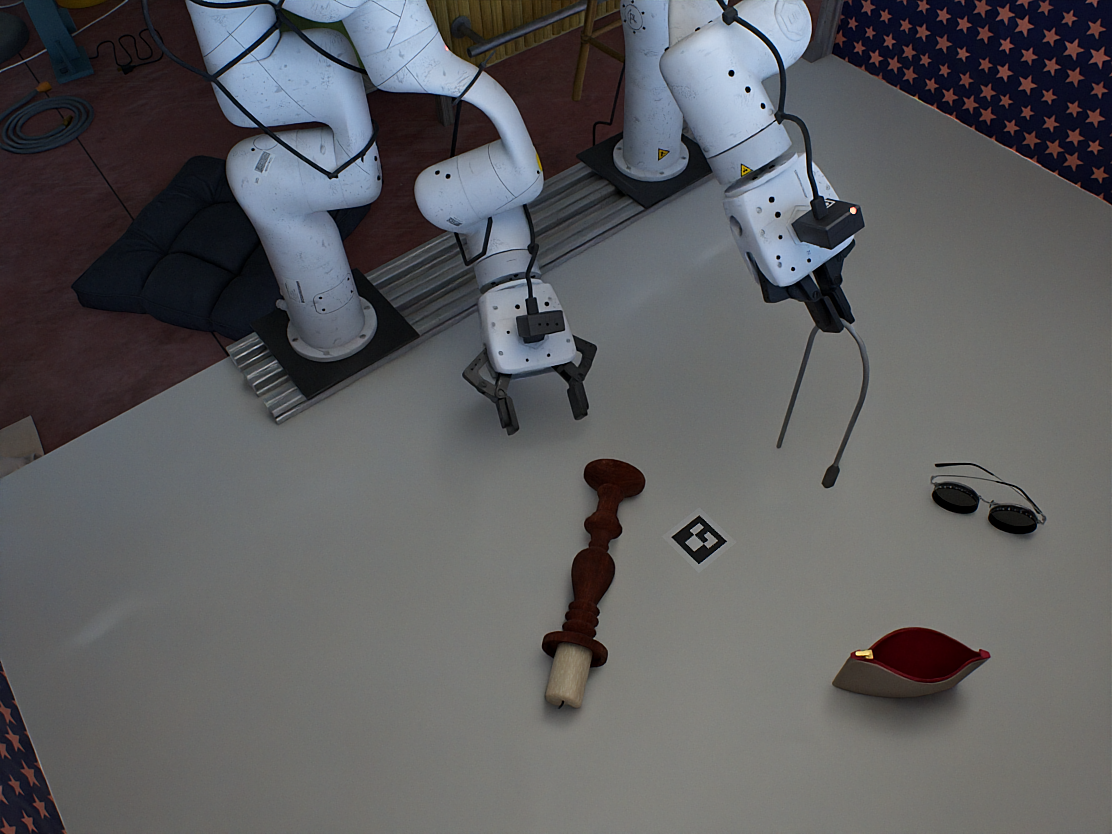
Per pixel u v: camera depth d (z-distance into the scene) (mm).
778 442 1042
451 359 1205
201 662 943
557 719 895
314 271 1052
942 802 832
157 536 1044
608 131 2726
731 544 1014
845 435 904
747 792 844
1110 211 1357
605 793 848
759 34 724
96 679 934
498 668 930
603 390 1162
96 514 1065
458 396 1164
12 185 2663
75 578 1011
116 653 952
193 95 2937
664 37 1184
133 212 2557
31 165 2724
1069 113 1345
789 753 866
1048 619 943
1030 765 849
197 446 1126
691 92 752
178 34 3201
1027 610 951
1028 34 1332
